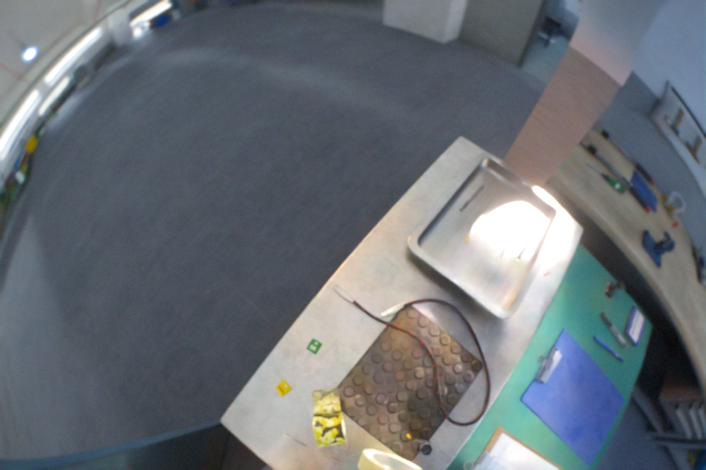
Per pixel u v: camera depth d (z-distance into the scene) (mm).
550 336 630
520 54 1787
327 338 540
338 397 518
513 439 589
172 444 870
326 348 537
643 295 1305
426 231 558
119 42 2892
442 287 556
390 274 560
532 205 587
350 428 513
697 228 623
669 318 716
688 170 455
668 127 389
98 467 499
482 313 548
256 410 518
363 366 529
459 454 588
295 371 530
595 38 135
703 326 634
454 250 565
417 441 506
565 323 636
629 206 707
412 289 555
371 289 555
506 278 556
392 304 550
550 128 436
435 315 547
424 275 560
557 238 578
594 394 602
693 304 649
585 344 627
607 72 206
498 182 596
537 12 1014
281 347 538
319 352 536
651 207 706
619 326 634
